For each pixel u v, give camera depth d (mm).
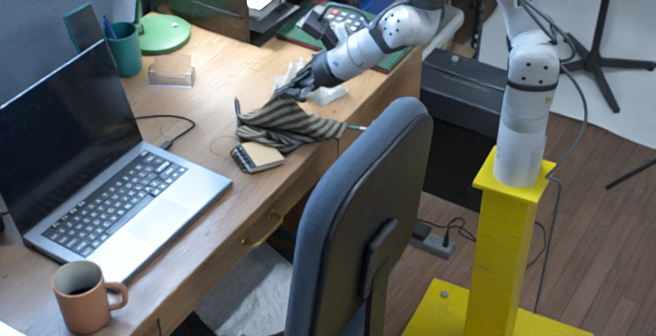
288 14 2270
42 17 2039
